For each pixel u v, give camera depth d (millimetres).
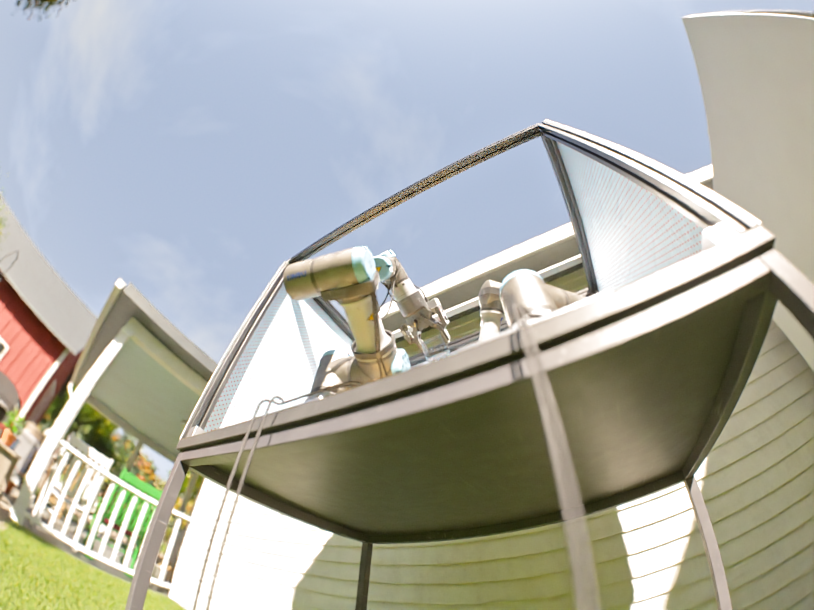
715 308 247
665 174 401
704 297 250
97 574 1047
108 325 2683
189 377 2967
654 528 850
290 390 1130
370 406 417
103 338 2853
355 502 751
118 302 2436
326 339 1455
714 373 370
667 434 498
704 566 612
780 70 333
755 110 548
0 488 754
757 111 541
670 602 598
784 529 462
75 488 1528
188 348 2871
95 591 749
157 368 3106
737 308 284
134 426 4578
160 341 2781
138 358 3017
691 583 601
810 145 374
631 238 720
